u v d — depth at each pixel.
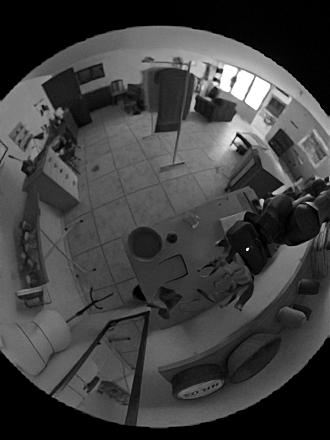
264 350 0.100
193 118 2.274
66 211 1.590
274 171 0.849
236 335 0.180
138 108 2.384
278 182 0.868
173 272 0.684
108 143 1.945
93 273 1.396
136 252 0.704
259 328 0.172
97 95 1.860
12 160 0.475
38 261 0.597
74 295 1.133
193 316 0.618
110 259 1.451
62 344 0.333
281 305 0.183
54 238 1.206
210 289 0.659
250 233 0.263
